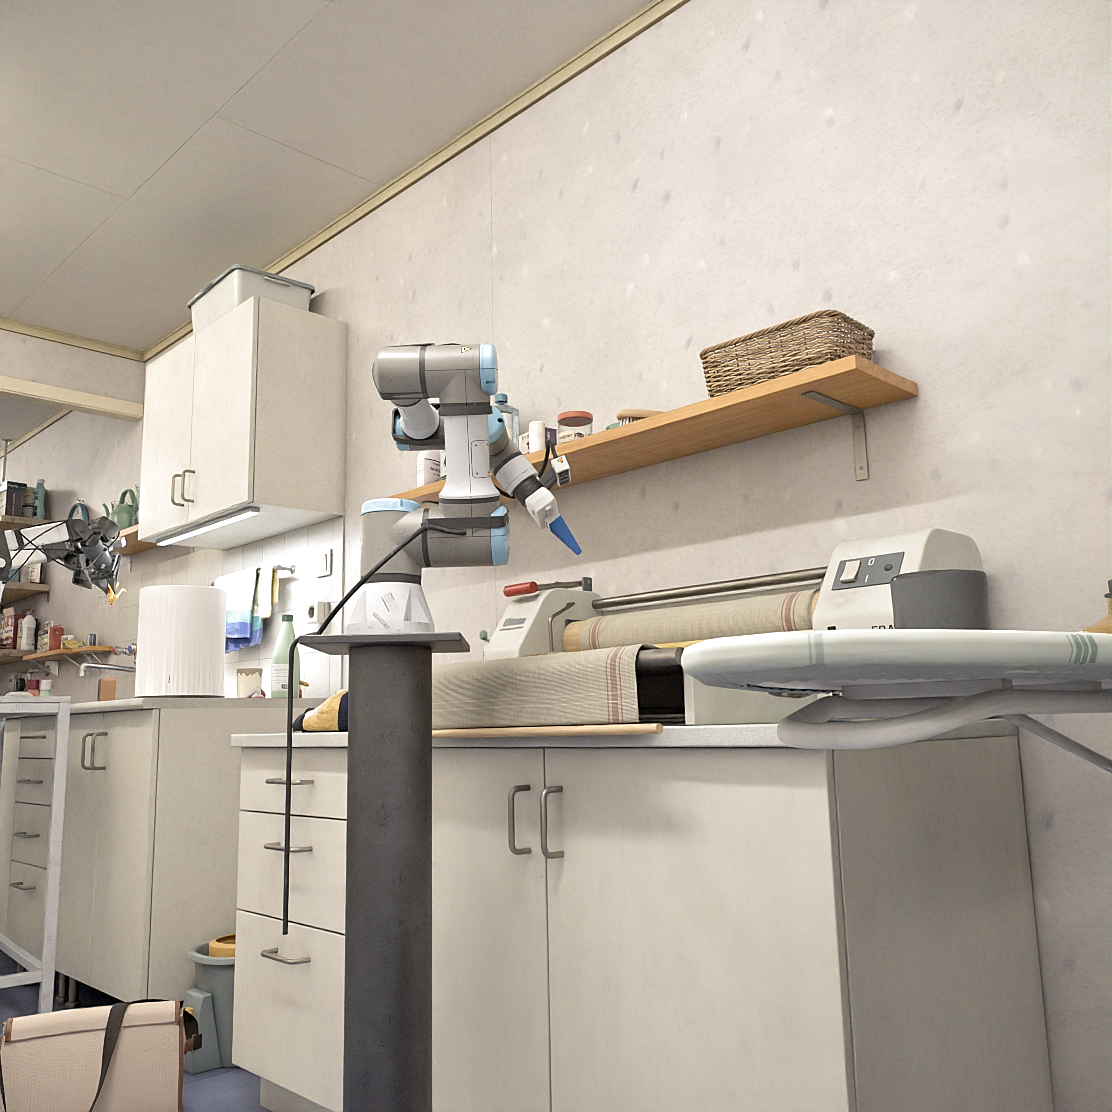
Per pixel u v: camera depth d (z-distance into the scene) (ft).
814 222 6.589
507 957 5.191
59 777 8.850
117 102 8.906
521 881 5.173
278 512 10.153
